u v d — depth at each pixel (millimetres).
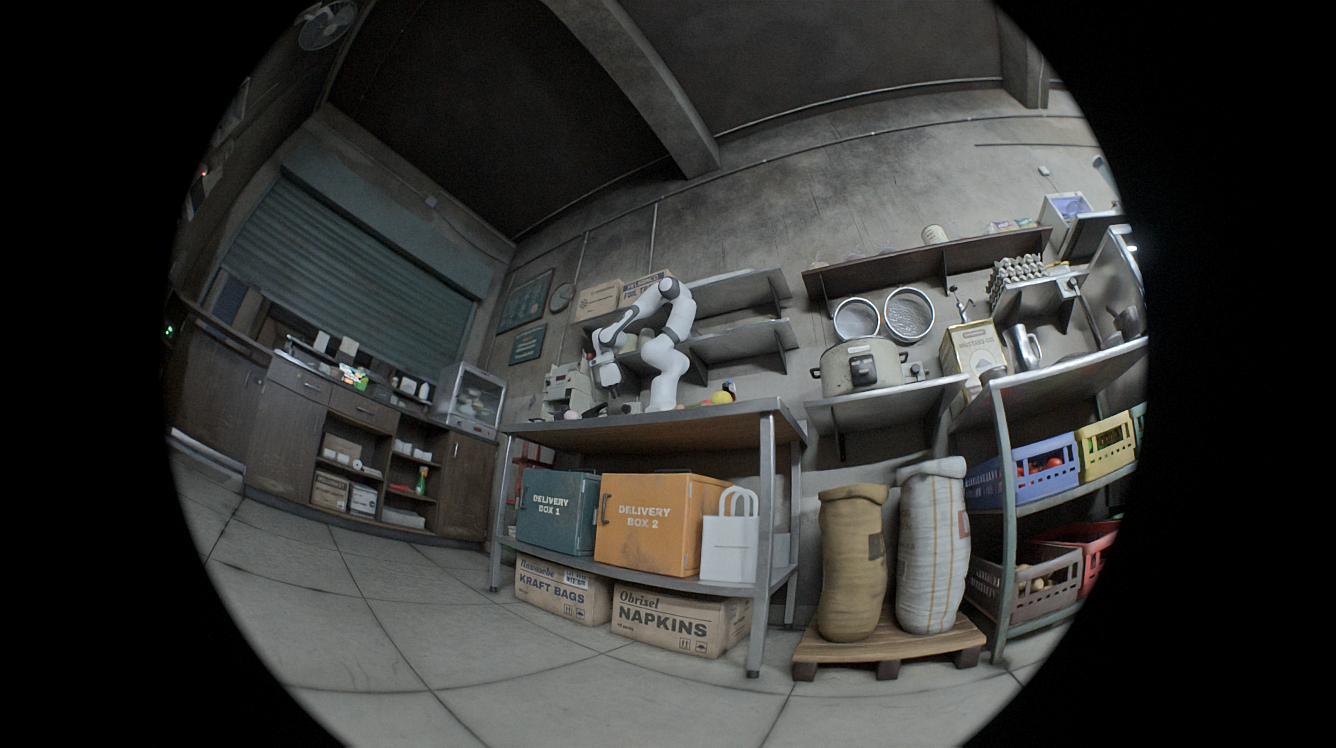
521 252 3867
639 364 1959
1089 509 486
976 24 849
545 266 3352
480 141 2633
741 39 1733
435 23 1426
